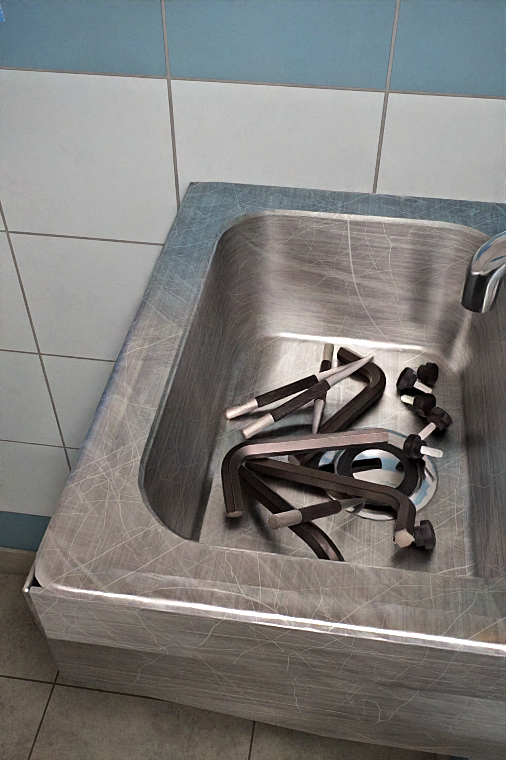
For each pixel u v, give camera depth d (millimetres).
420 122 679
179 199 773
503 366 523
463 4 607
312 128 698
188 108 702
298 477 552
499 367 532
